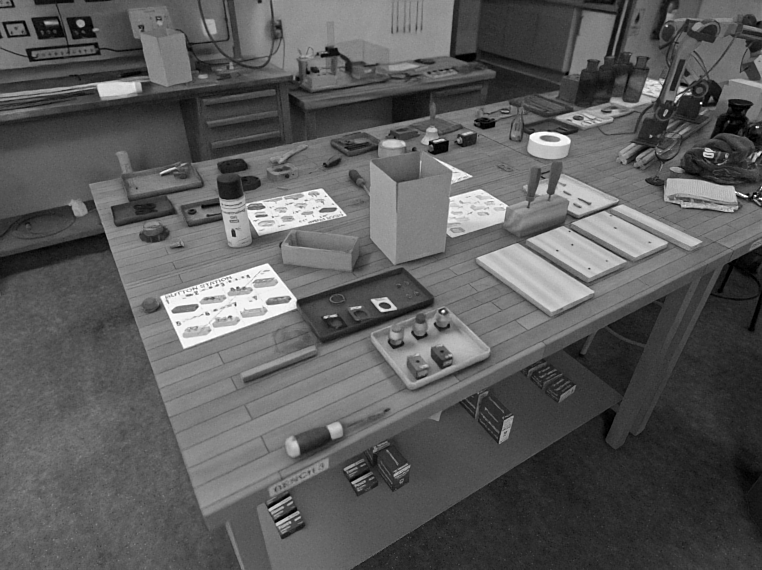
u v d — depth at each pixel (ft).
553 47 19.868
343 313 3.887
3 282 9.161
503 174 6.038
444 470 5.347
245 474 2.774
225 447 2.913
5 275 9.338
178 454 6.279
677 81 6.049
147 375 7.348
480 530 5.534
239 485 2.720
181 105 10.139
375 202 4.472
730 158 5.839
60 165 10.108
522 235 4.852
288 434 2.990
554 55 19.941
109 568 5.180
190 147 10.676
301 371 3.403
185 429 3.012
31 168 9.871
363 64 10.650
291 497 5.084
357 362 3.477
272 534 4.779
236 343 3.620
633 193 5.651
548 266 4.360
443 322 3.644
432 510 4.985
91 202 10.350
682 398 7.083
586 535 5.500
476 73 11.882
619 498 5.854
